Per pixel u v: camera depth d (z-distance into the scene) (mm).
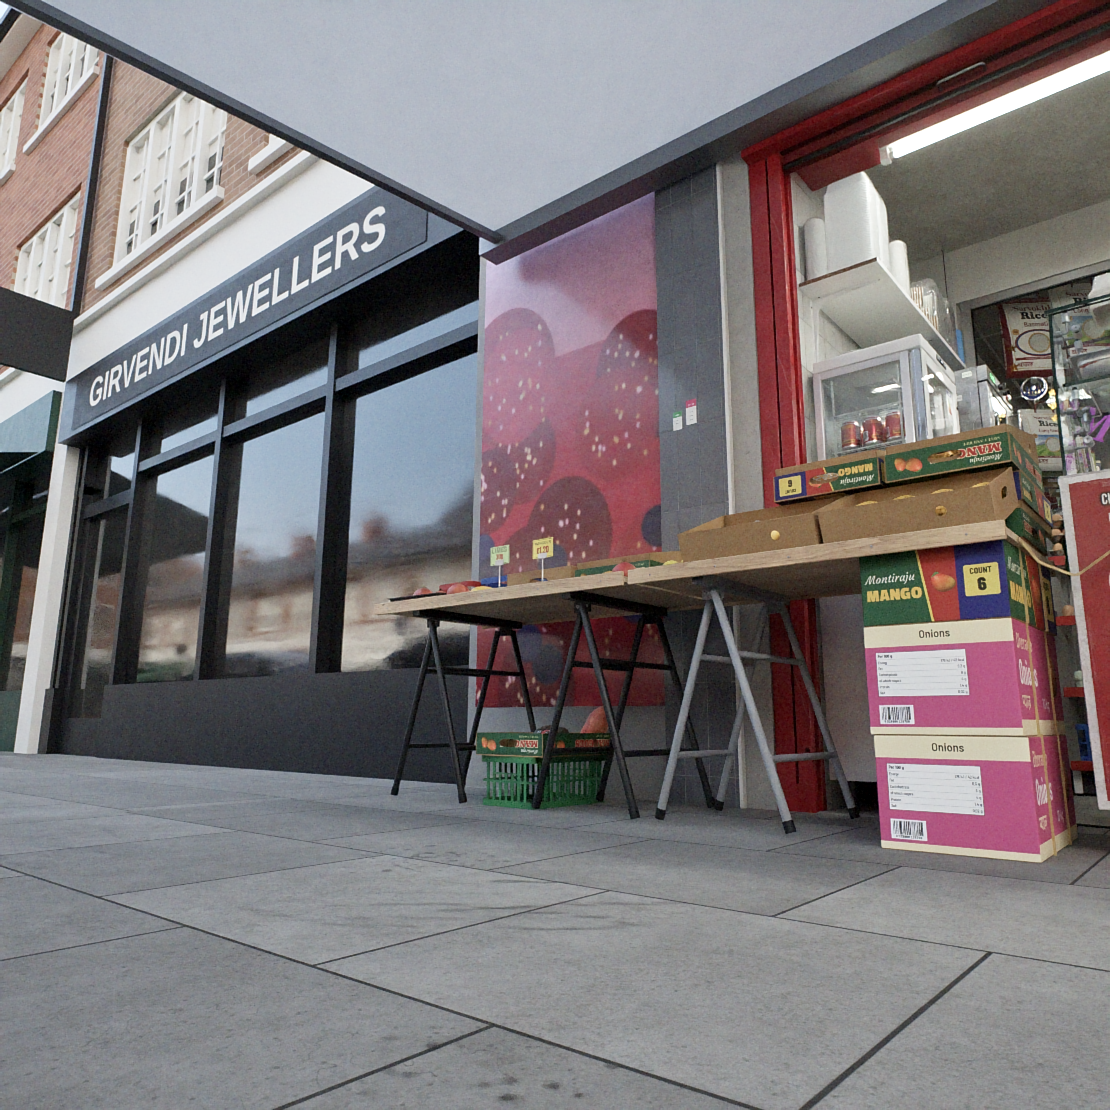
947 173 3780
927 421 2794
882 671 2002
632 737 3224
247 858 1744
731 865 1692
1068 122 3456
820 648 2905
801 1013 829
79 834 2096
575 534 3571
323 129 3105
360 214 4872
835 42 2825
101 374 7104
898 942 1101
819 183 3387
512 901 1340
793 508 2454
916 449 2215
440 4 2547
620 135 3261
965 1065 705
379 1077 674
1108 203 3961
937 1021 809
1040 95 2790
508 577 3051
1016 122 3458
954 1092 653
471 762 3752
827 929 1169
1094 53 2679
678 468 3227
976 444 2120
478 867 1652
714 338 3216
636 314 3550
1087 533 1950
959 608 1913
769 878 1552
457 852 1841
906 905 1327
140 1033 766
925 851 1878
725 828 2290
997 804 1803
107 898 1345
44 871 1581
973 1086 664
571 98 3022
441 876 1554
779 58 2885
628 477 3437
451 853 1826
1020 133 3522
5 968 964
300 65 2766
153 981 919
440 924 1185
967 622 1898
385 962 996
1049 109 3384
